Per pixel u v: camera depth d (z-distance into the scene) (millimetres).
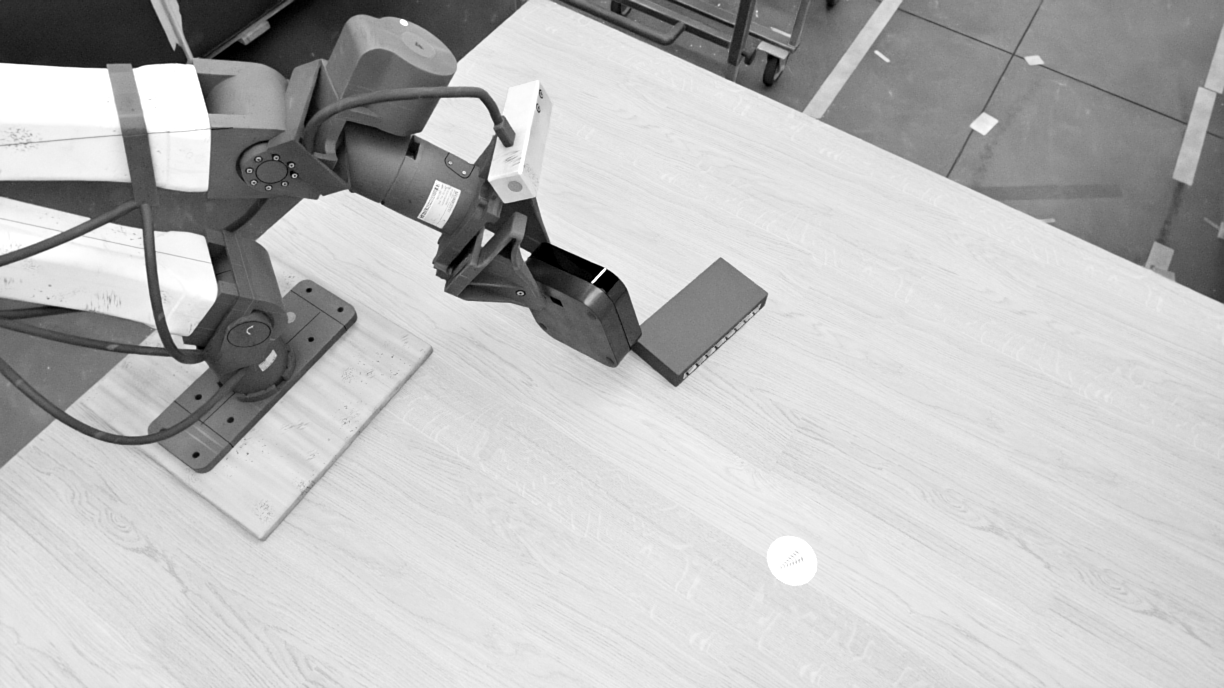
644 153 893
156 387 709
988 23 2415
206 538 652
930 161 2102
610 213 846
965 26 2403
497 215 554
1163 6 2493
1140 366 768
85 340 542
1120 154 2141
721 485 691
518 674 606
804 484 694
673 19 1673
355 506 671
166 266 554
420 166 555
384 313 772
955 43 2359
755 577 650
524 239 671
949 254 832
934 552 666
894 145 2128
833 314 788
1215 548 675
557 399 729
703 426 720
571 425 716
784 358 760
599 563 652
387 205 570
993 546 670
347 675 602
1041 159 2120
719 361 756
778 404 734
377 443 701
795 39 2050
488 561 650
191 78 478
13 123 418
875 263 823
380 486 680
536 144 530
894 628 632
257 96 490
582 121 916
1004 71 2306
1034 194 2053
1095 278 822
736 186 872
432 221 577
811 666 616
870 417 730
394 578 641
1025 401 744
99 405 698
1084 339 782
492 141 553
